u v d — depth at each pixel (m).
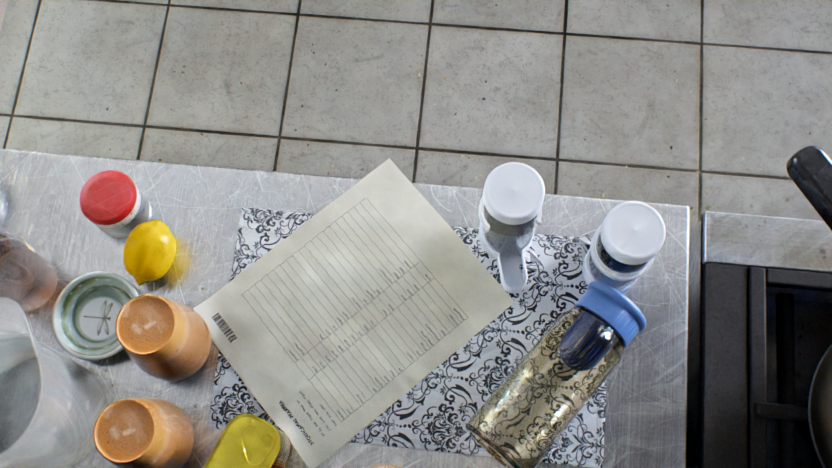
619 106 2.071
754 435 0.993
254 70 2.130
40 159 1.104
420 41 2.137
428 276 1.043
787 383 1.087
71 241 1.073
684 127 2.051
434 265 1.046
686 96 2.072
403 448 0.990
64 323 1.030
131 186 1.028
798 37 2.105
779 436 1.076
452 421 0.996
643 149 2.039
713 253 1.055
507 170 0.920
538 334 1.020
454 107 2.085
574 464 0.978
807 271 1.049
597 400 0.997
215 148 2.077
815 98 2.060
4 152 1.109
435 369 1.013
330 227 1.064
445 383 1.008
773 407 0.989
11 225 1.081
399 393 1.005
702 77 2.085
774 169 2.015
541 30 2.134
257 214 1.073
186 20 2.175
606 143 2.046
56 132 2.103
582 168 2.031
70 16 2.189
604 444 0.984
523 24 2.140
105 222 1.019
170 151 2.079
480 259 1.047
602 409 0.994
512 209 0.908
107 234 1.065
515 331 1.022
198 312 1.034
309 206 1.075
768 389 1.151
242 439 0.918
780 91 2.068
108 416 0.890
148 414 0.889
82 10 2.193
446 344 1.020
